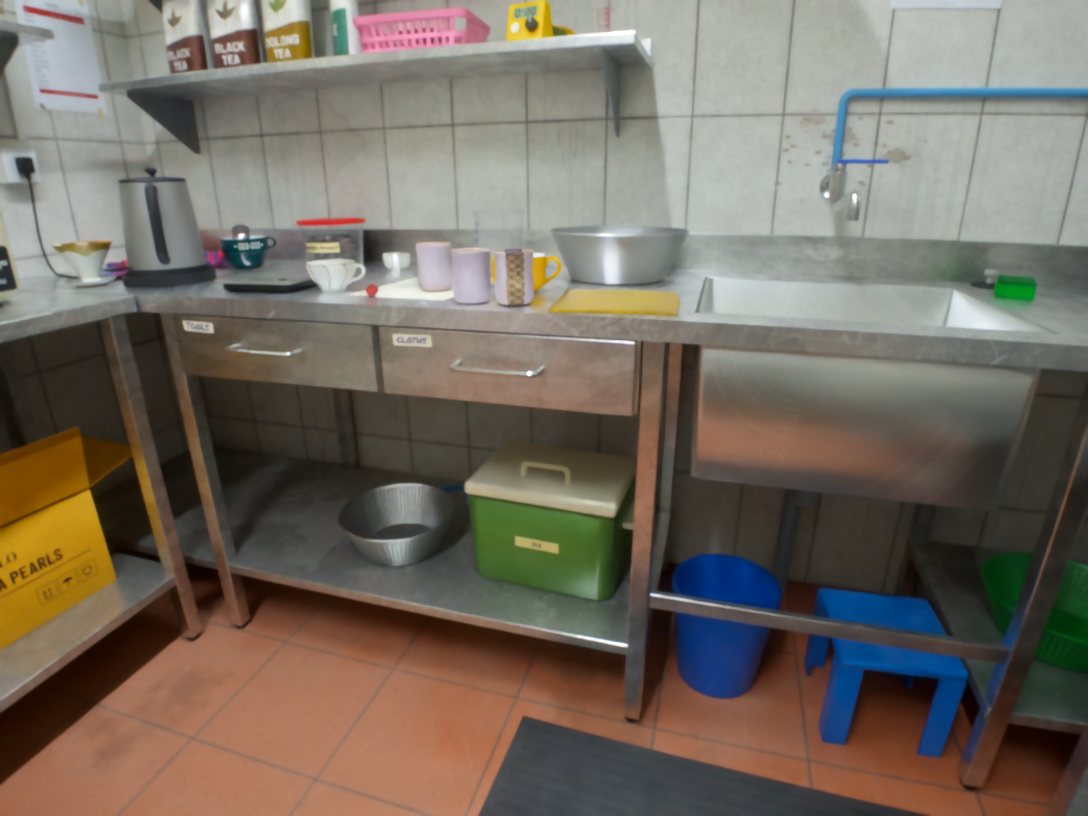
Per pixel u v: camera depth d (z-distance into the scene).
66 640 1.165
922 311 1.250
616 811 1.042
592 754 1.152
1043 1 1.110
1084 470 0.831
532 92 1.443
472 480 1.302
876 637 1.011
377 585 1.349
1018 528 1.451
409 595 1.315
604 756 1.148
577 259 1.244
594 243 1.191
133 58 1.718
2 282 1.075
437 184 1.586
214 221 1.823
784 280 1.315
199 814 1.031
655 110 1.380
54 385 1.612
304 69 1.328
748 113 1.328
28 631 1.180
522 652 1.424
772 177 1.357
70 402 1.660
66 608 1.251
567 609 1.269
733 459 1.039
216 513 1.377
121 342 1.198
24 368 1.531
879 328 0.861
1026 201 1.229
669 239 1.201
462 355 1.038
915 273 1.320
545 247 1.540
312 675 1.352
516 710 1.262
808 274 1.385
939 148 1.245
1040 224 1.235
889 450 0.958
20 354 1.518
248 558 1.446
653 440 1.006
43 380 1.581
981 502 0.944
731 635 1.200
